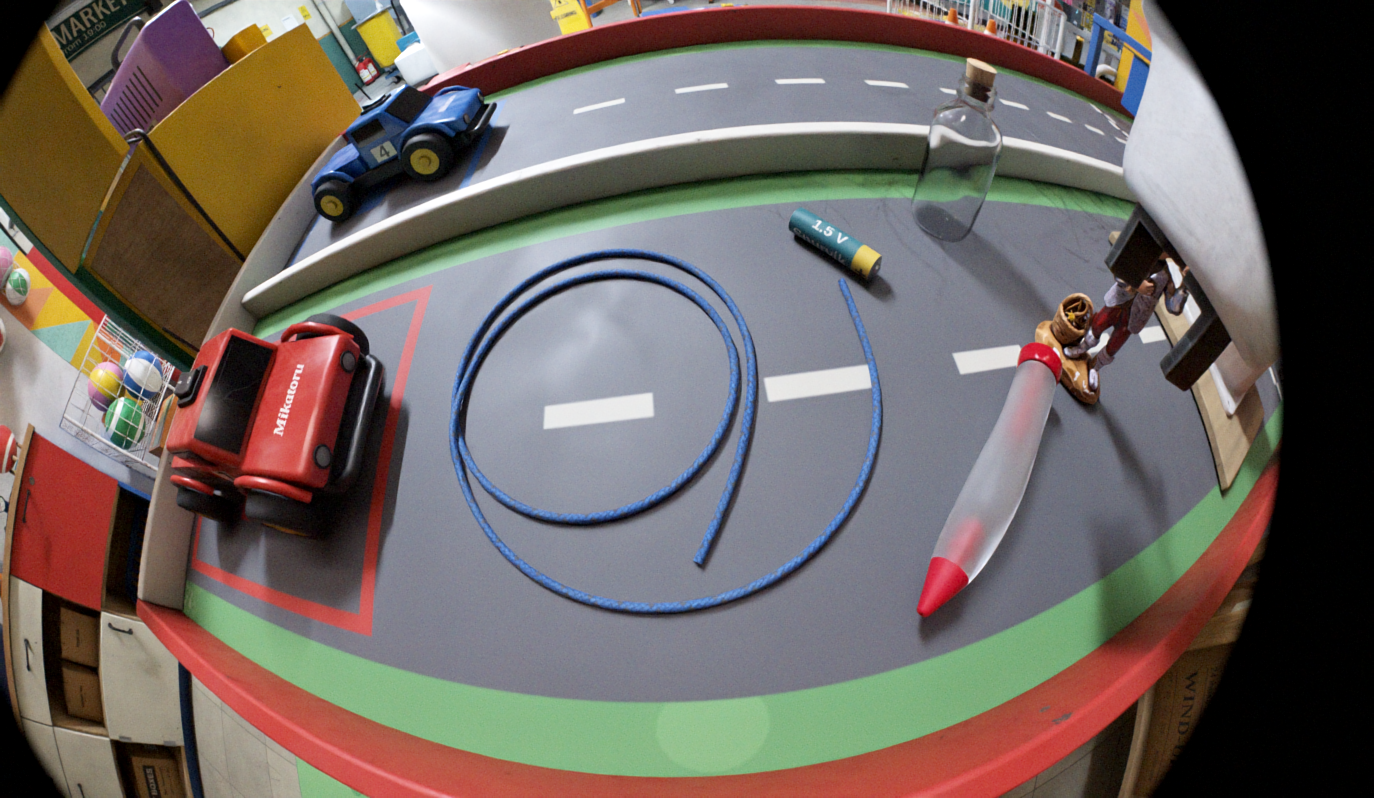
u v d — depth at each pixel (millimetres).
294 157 389
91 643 423
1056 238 147
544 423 180
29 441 343
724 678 117
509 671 134
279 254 346
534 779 99
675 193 230
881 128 181
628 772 106
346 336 185
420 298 244
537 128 321
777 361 165
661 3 2650
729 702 112
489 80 397
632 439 166
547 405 183
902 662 100
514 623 143
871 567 120
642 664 126
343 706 136
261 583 179
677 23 337
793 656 114
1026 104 215
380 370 192
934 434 132
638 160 217
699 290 192
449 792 80
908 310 159
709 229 209
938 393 139
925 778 55
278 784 574
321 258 266
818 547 126
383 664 144
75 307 708
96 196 164
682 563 139
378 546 172
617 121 292
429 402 202
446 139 304
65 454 506
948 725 81
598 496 159
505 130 338
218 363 153
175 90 217
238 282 293
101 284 288
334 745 91
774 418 155
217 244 307
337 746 91
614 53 375
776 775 89
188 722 679
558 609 142
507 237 249
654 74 332
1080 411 108
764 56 316
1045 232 151
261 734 663
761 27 328
